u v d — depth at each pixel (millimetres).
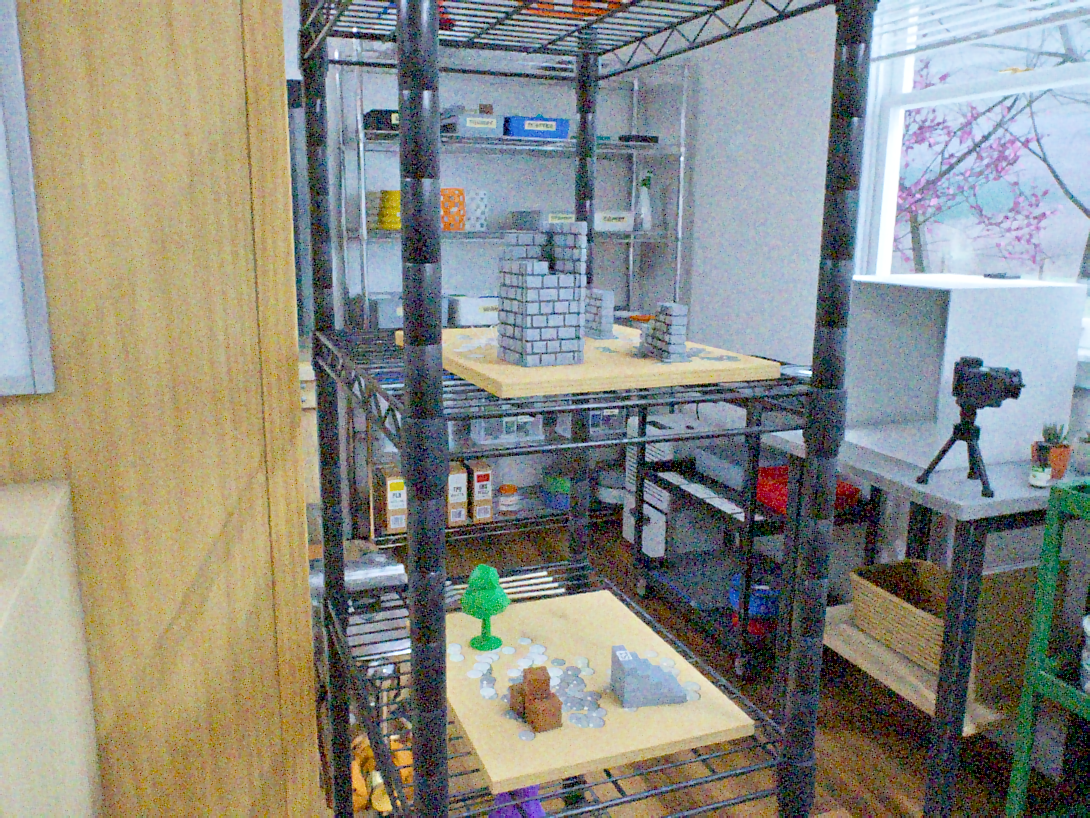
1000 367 1608
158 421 872
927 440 1985
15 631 582
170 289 852
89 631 887
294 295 893
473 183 3386
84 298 827
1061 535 1507
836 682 2423
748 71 2916
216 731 955
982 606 1746
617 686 808
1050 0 1836
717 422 3234
